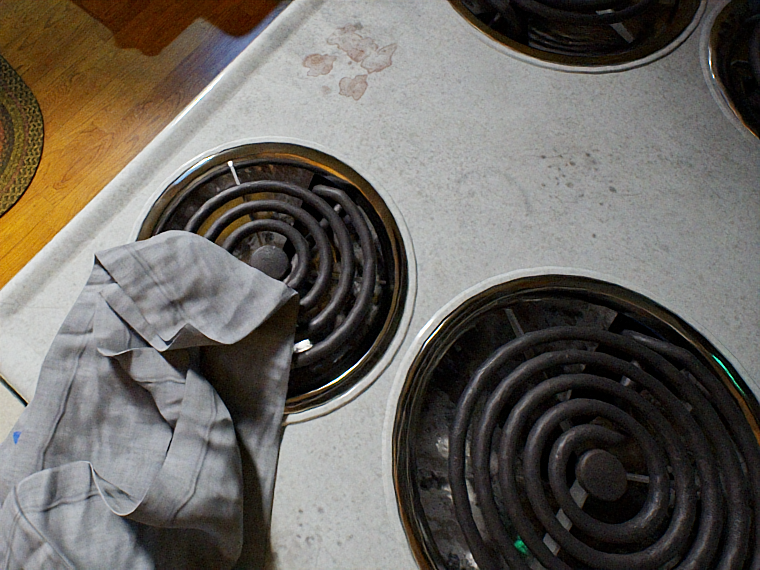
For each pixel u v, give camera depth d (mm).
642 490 285
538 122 333
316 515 254
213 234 292
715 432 256
